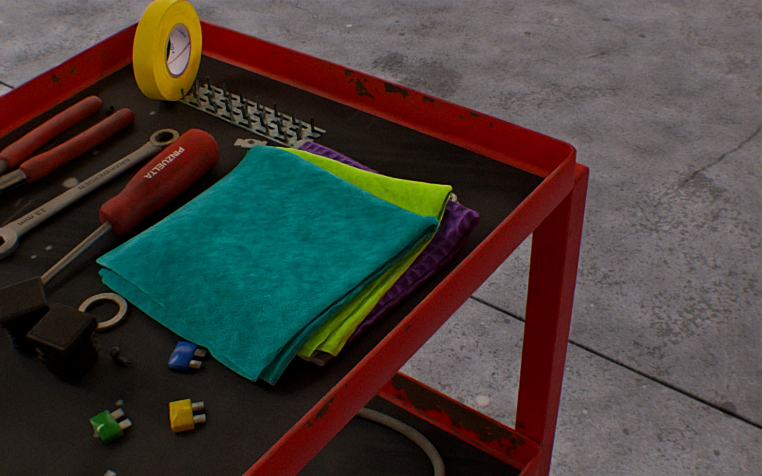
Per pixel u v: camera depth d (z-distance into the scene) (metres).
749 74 2.367
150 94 0.749
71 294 0.592
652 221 1.910
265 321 0.538
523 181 0.666
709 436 1.475
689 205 1.947
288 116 0.745
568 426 1.510
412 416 0.930
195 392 0.524
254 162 0.663
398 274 0.572
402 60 2.476
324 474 0.879
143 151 0.706
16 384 0.533
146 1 2.853
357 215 0.608
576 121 2.214
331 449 0.902
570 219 0.692
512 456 0.880
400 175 0.678
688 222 1.903
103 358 0.547
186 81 0.779
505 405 1.552
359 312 0.547
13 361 0.547
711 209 1.933
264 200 0.625
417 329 0.533
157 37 0.720
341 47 2.547
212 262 0.578
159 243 0.597
